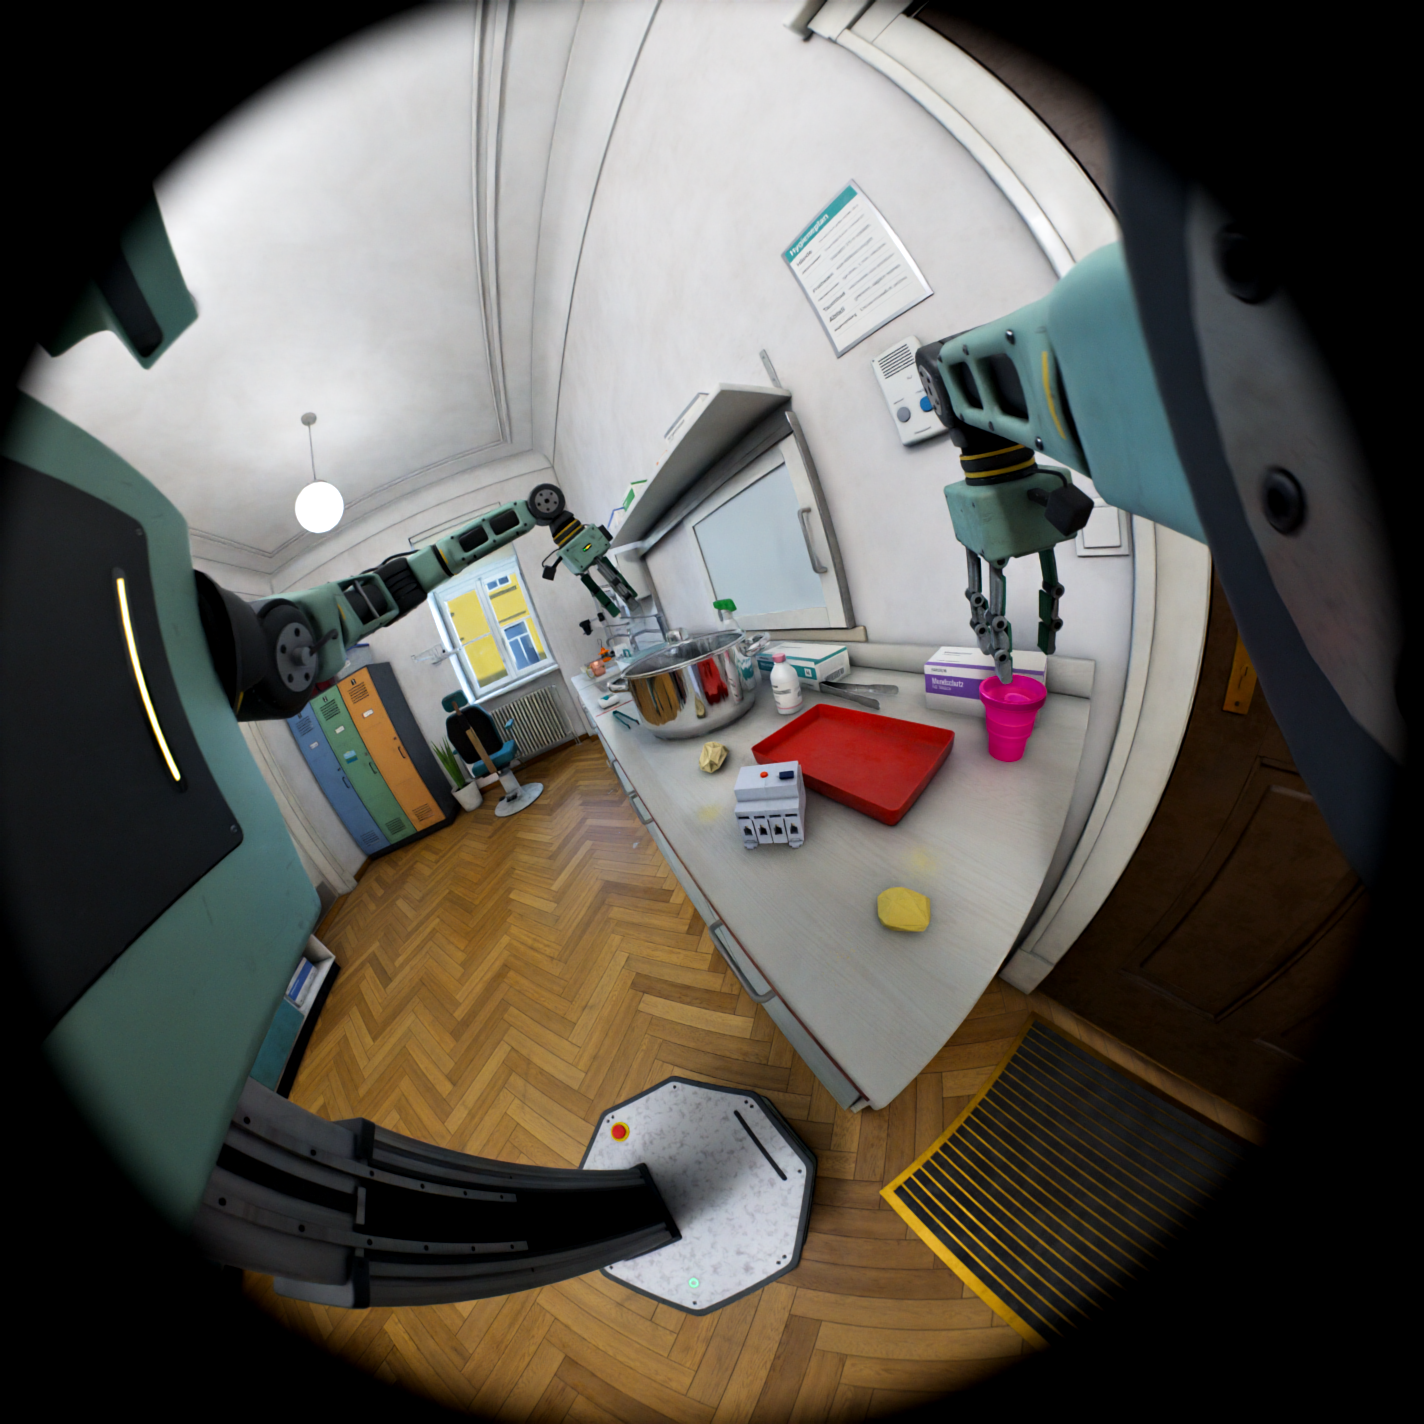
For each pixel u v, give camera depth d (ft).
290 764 5.607
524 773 11.172
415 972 3.479
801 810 1.096
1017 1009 1.248
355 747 7.077
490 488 8.841
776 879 0.963
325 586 0.697
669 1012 2.658
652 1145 1.034
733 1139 1.006
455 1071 1.969
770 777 1.140
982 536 0.547
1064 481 0.300
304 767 6.180
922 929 0.575
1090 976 0.814
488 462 8.127
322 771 6.583
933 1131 0.790
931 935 0.572
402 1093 1.503
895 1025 0.424
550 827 7.141
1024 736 0.837
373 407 3.540
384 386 3.247
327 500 3.188
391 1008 2.731
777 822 1.074
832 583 2.285
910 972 0.517
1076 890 1.019
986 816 0.786
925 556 1.578
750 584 3.280
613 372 3.500
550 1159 1.162
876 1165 0.744
